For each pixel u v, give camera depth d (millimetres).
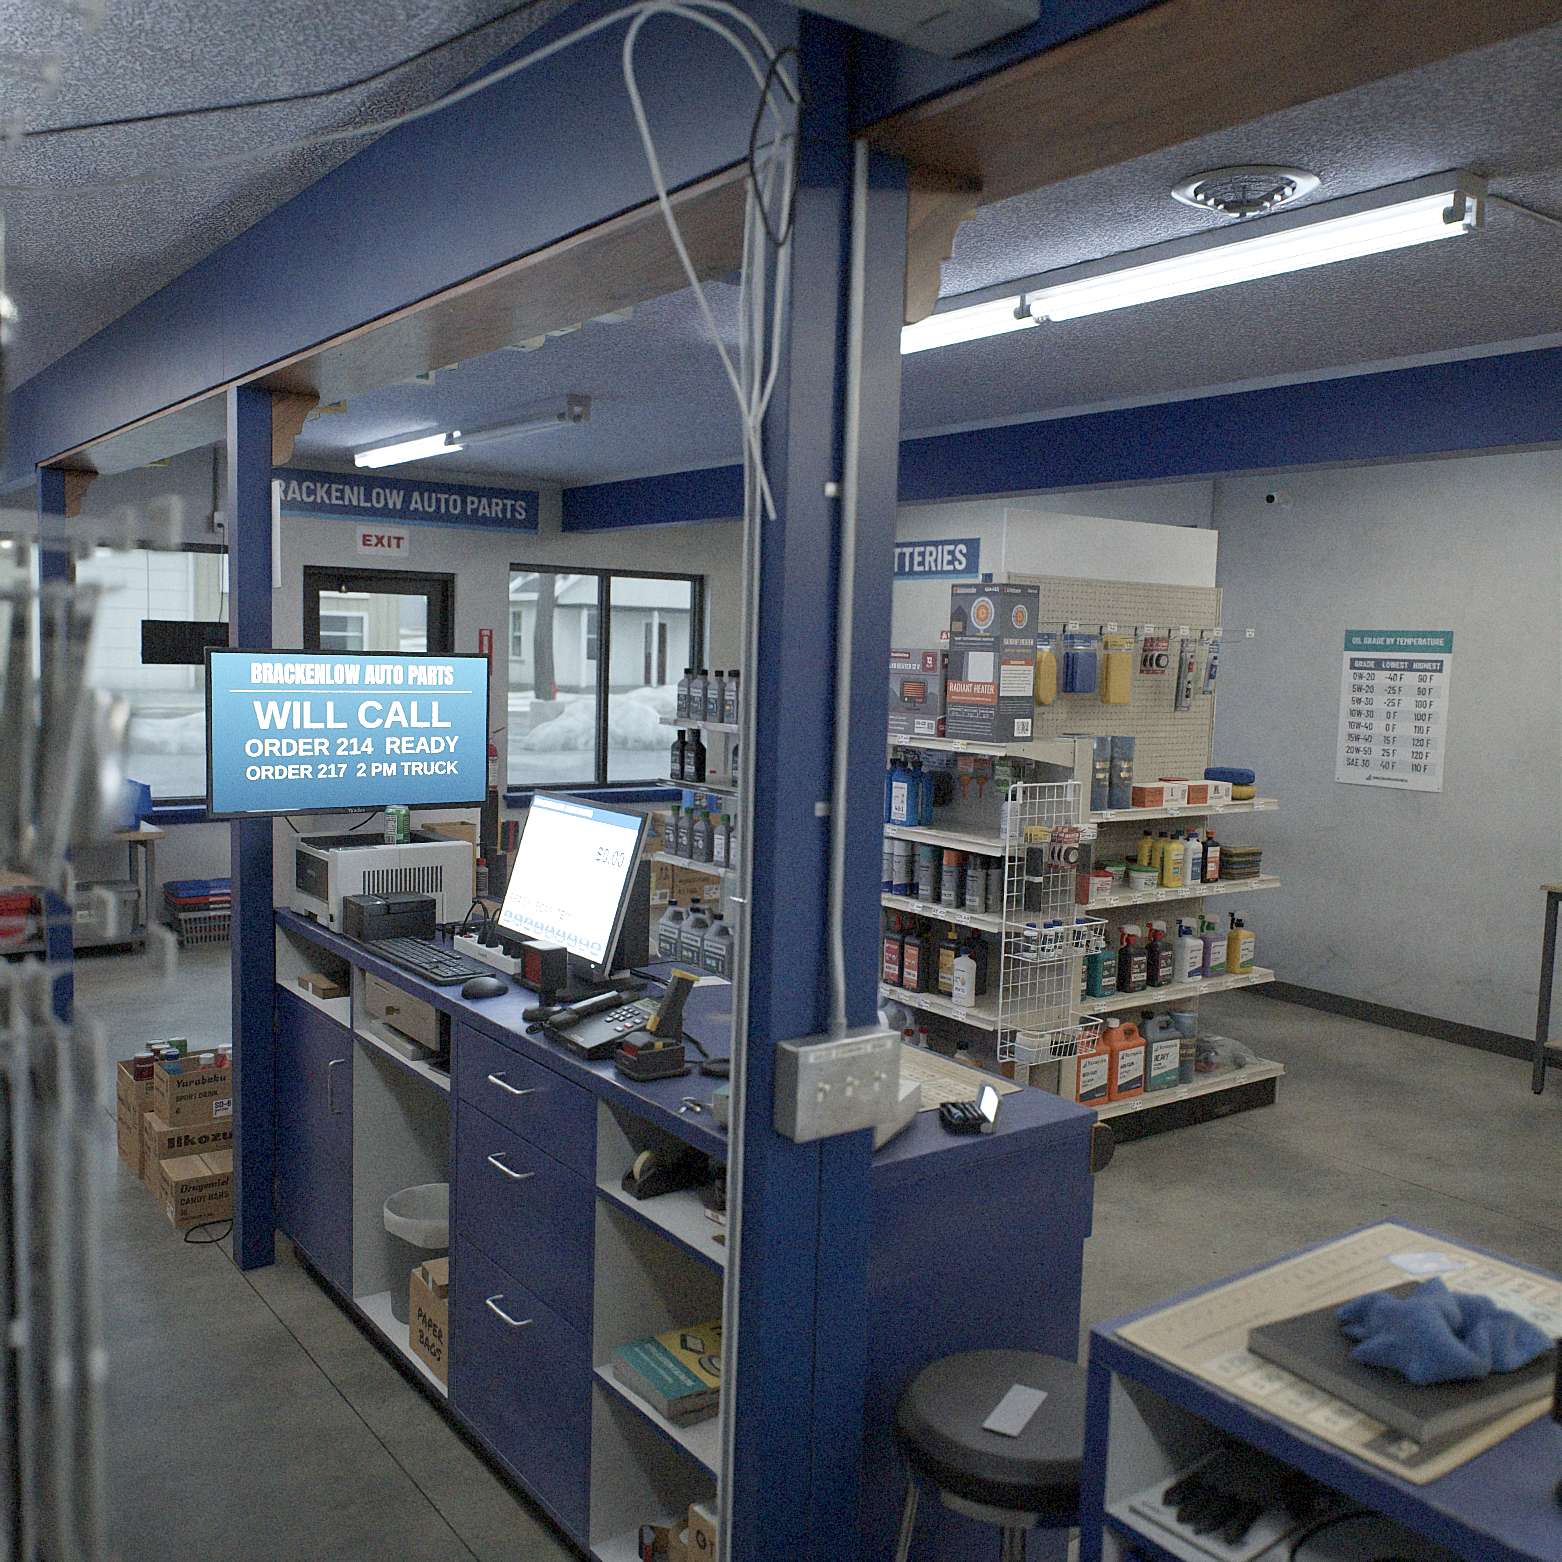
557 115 2379
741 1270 1913
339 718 3861
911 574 9839
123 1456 3147
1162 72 1543
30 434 6108
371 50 2541
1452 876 6873
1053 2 1519
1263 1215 4690
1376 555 7126
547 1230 2767
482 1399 3031
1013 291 3980
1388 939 7145
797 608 1806
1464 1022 6851
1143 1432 1697
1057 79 1570
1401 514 7015
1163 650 5638
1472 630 6755
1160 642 5618
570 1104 2676
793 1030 1867
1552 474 6443
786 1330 1908
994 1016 4958
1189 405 5529
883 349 1846
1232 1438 1804
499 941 3591
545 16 2380
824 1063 1832
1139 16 1446
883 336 1844
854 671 1868
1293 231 3294
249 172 3240
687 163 2079
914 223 1859
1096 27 1484
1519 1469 1407
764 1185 1866
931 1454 1920
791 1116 1825
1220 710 7886
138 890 7774
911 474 6799
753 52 1943
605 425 6906
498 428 6566
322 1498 3014
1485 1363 1499
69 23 2468
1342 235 3191
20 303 4648
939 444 6640
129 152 3130
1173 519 8093
